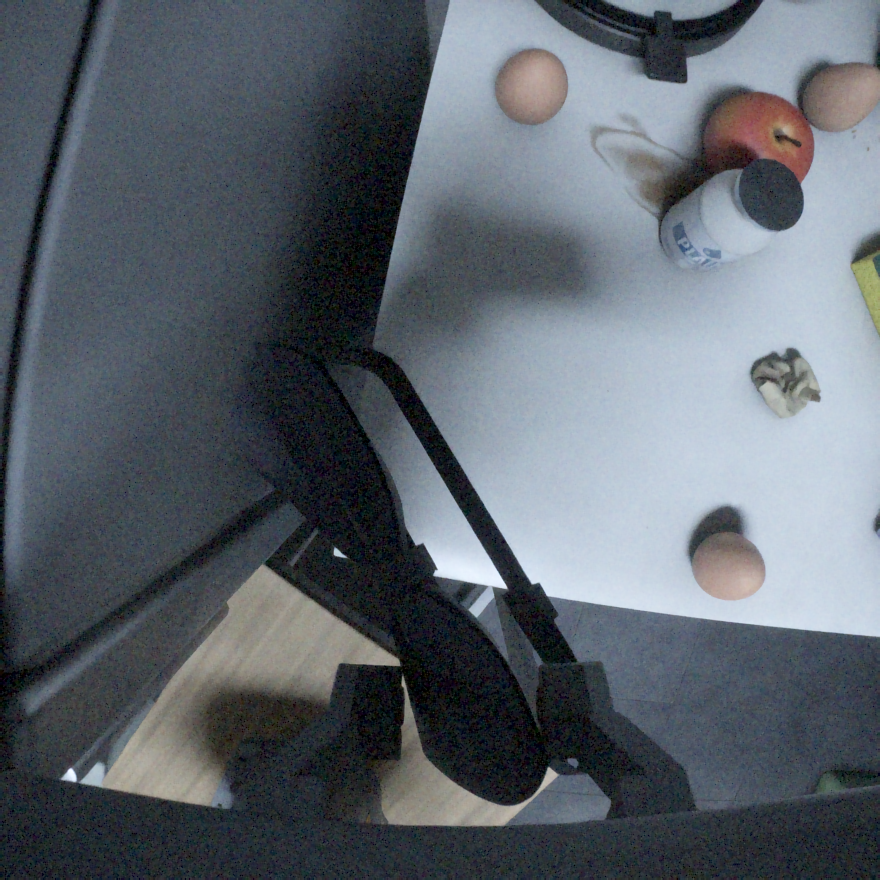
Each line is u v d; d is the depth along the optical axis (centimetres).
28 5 10.1
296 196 33.5
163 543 24.7
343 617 53.6
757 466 36.2
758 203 24.8
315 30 28.1
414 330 35.6
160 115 16.6
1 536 13.8
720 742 130.5
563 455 36.2
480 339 35.6
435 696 12.2
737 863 7.3
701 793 132.1
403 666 13.2
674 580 37.0
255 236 28.5
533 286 35.3
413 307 35.5
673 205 33.7
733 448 36.1
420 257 35.2
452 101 34.2
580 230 34.9
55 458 15.5
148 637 24.2
